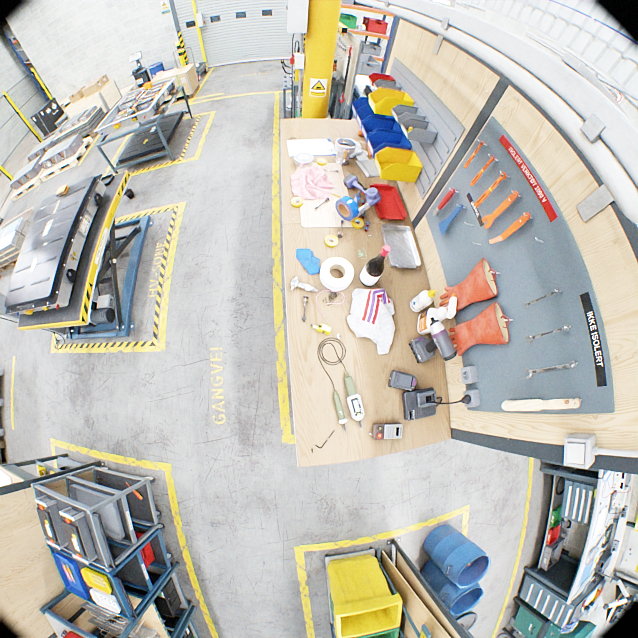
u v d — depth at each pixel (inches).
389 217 49.90
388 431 38.02
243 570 55.22
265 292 82.73
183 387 72.69
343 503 65.20
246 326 79.30
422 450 70.80
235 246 87.02
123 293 78.35
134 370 72.70
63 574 20.53
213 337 77.72
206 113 115.05
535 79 4.98
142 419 68.40
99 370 71.30
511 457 69.58
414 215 49.98
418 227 49.16
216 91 125.93
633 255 8.02
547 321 19.26
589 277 13.22
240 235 88.41
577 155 10.88
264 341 78.33
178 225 88.94
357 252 48.41
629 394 8.53
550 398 18.22
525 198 19.59
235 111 115.30
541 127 13.66
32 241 43.95
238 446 68.93
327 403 40.44
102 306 72.88
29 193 98.32
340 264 45.08
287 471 67.64
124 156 91.11
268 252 86.88
